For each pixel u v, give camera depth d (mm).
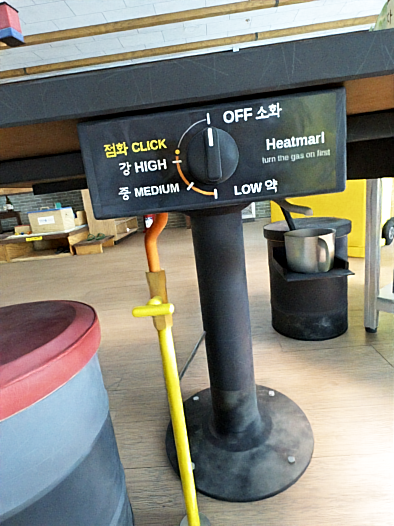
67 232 3705
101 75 242
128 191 271
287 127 253
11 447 354
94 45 4168
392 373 940
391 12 372
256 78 238
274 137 255
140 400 954
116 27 3674
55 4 3228
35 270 3178
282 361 1070
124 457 751
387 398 841
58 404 394
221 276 635
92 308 535
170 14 3619
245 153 259
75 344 406
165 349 471
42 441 379
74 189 869
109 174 268
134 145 261
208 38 4352
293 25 4271
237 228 629
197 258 656
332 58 233
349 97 301
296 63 234
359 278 1801
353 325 1261
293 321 1192
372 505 578
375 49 230
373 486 612
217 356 689
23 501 367
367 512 567
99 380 496
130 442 795
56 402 392
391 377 922
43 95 247
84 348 424
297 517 573
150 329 1451
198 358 1152
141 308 408
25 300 2160
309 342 1171
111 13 3499
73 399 417
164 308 404
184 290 1964
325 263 443
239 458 688
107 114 259
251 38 4356
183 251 3246
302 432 748
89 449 443
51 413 386
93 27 3683
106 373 1125
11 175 424
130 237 4914
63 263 3378
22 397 344
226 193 268
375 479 625
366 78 245
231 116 252
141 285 2189
